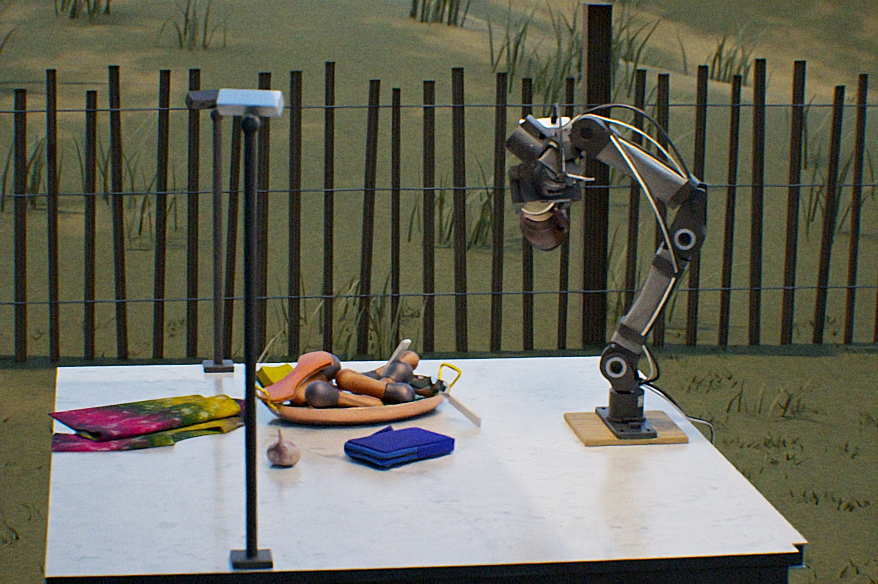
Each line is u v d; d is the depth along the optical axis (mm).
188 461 3836
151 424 3994
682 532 3487
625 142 3921
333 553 3365
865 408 6978
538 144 3967
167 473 3763
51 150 7052
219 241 4424
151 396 4264
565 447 3960
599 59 7334
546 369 4525
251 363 3243
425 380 4288
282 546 3394
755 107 7372
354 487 3703
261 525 3493
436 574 3320
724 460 3900
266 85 7138
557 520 3542
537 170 4014
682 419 4168
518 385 4393
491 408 4217
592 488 3716
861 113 7451
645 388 4395
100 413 4119
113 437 3936
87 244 7155
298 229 7239
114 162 7123
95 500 3604
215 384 4364
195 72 7088
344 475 3770
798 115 7428
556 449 3946
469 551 3385
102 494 3637
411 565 3316
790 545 3426
